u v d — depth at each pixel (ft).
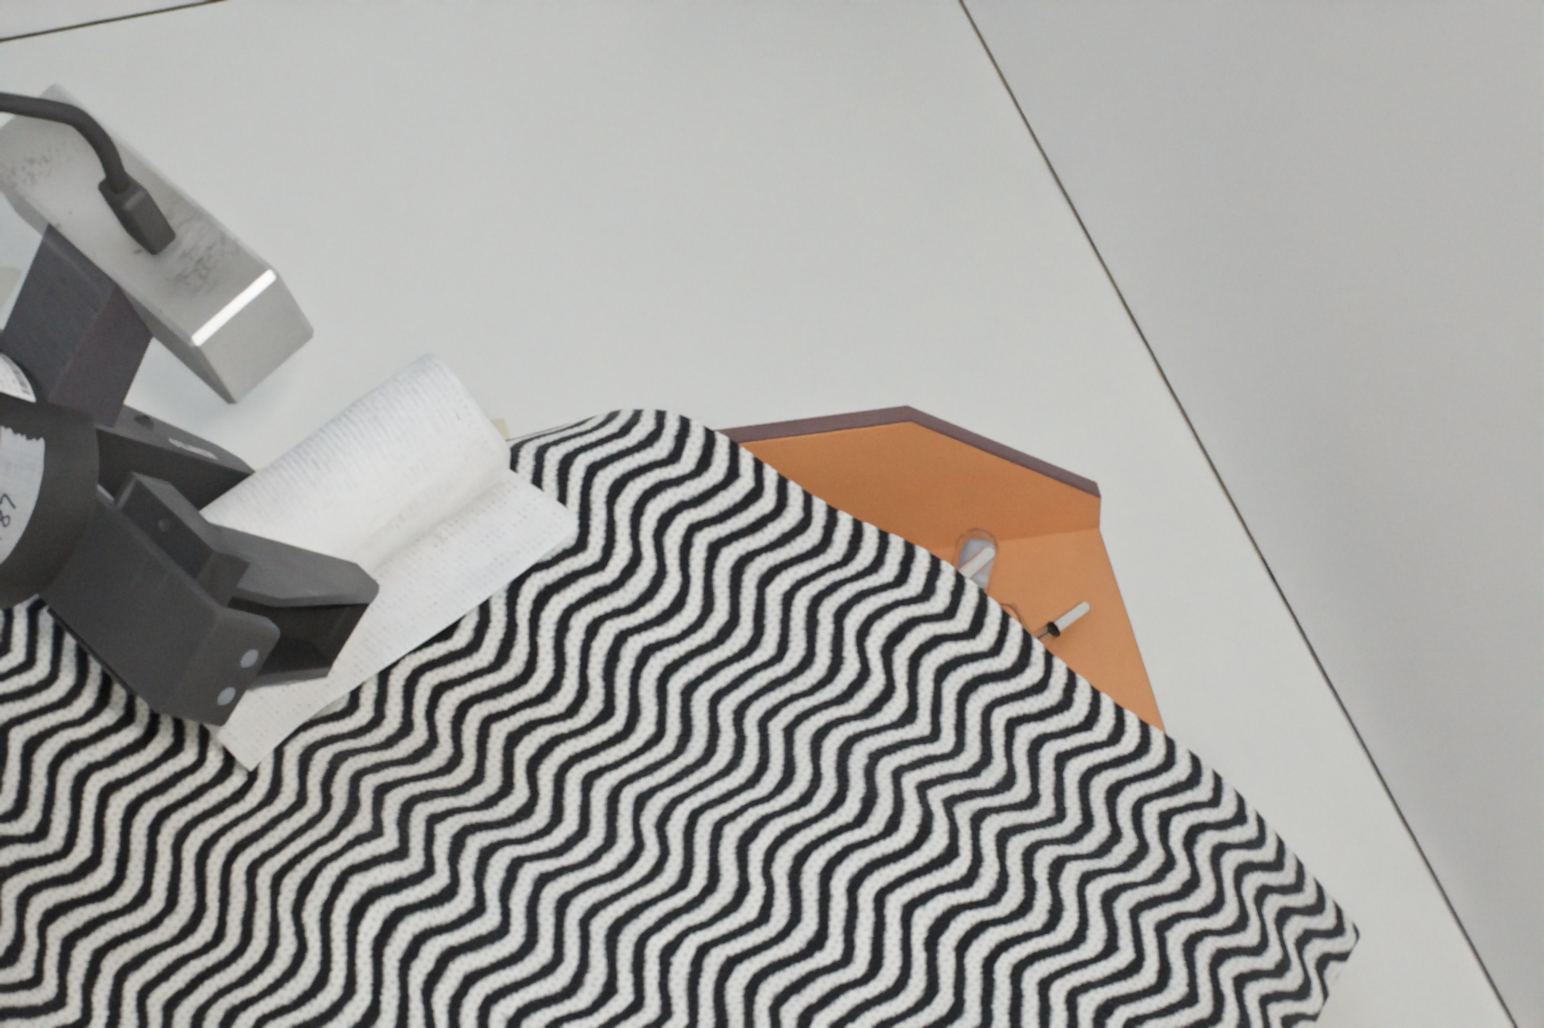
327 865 3.153
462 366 4.109
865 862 3.196
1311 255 3.552
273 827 3.193
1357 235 3.423
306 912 3.144
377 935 3.130
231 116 4.423
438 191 4.320
